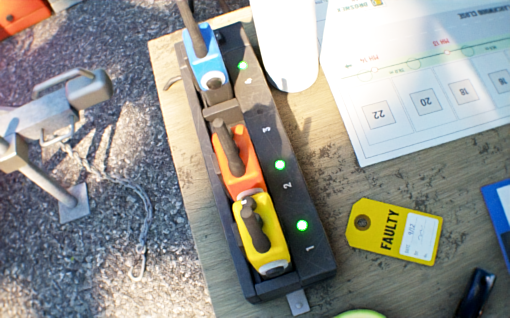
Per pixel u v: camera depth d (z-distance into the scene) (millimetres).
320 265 445
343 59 612
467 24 612
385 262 488
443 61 588
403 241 491
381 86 585
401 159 539
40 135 1110
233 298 496
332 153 556
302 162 557
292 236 463
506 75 564
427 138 542
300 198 480
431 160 532
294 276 444
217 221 540
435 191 514
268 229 384
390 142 548
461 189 509
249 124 528
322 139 567
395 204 515
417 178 525
